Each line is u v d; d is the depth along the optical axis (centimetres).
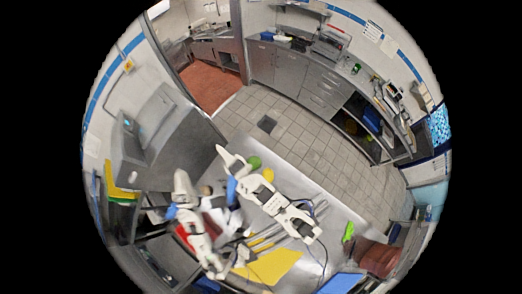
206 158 94.8
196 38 119.9
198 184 51.0
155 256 45.6
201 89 182.2
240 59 129.2
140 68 32.1
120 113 31.6
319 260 39.8
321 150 151.2
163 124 49.5
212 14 101.7
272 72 132.5
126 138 31.8
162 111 48.7
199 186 50.8
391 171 141.5
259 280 36.1
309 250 42.2
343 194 134.1
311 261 39.9
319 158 148.1
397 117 68.5
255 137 154.9
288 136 155.9
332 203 49.2
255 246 41.6
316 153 149.9
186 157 69.8
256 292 86.3
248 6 53.3
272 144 152.5
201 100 174.0
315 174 142.2
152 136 46.4
